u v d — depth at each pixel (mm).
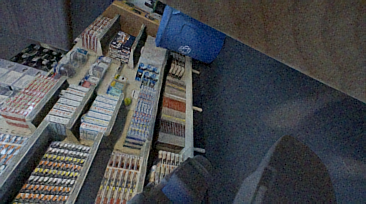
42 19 70
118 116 1720
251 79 1213
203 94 1979
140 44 2719
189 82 2050
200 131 1640
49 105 1366
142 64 2085
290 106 848
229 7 89
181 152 1591
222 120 1414
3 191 947
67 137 1332
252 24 96
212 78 1874
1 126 1256
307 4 88
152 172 1294
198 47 1828
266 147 910
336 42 104
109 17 2542
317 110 722
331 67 118
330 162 626
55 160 1105
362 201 525
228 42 1765
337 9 90
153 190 88
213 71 1907
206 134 1605
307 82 803
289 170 57
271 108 959
